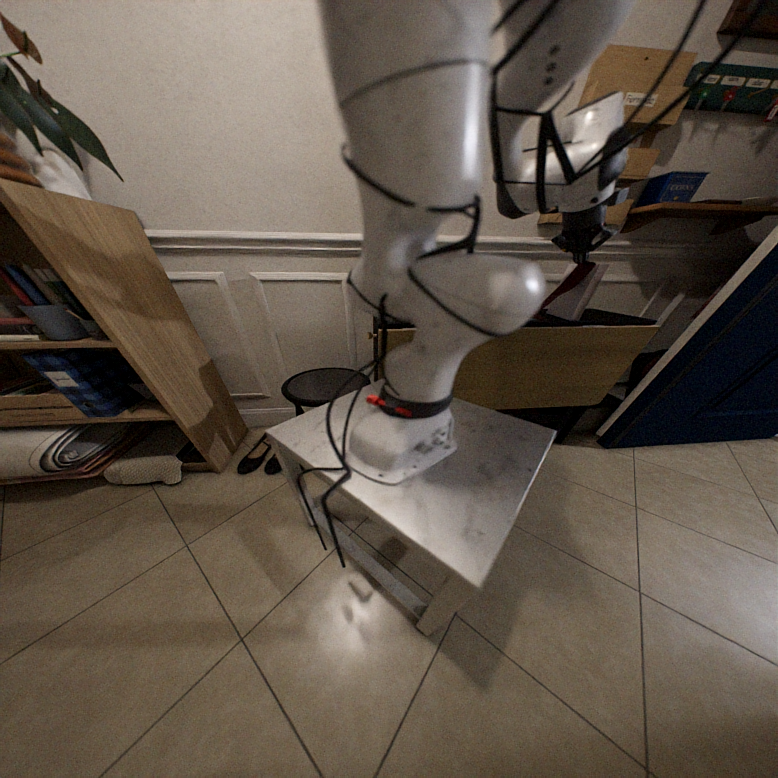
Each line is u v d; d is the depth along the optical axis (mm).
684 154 703
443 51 143
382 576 555
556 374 826
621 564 680
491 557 281
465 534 305
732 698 470
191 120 580
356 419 529
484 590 623
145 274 667
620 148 332
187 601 598
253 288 830
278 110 582
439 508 337
